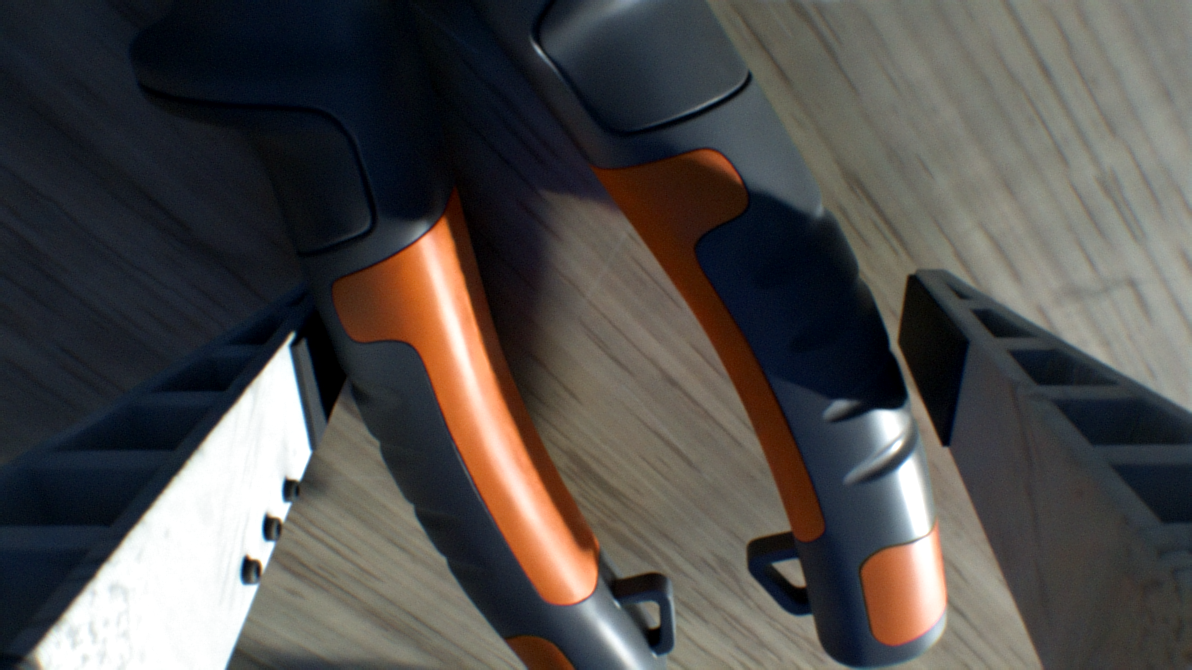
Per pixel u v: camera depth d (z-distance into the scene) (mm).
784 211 100
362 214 99
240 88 90
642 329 137
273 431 103
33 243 128
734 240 100
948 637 183
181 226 126
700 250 101
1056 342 103
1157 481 81
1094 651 78
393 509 160
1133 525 72
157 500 78
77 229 126
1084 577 80
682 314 136
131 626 73
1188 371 143
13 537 74
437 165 105
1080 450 82
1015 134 119
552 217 126
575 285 132
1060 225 127
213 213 125
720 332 108
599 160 98
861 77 114
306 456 114
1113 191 124
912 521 123
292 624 179
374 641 182
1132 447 83
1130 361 142
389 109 95
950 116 118
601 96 93
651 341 139
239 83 90
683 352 140
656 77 92
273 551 166
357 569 169
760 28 111
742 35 111
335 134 93
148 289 132
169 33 93
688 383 143
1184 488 82
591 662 138
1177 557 68
